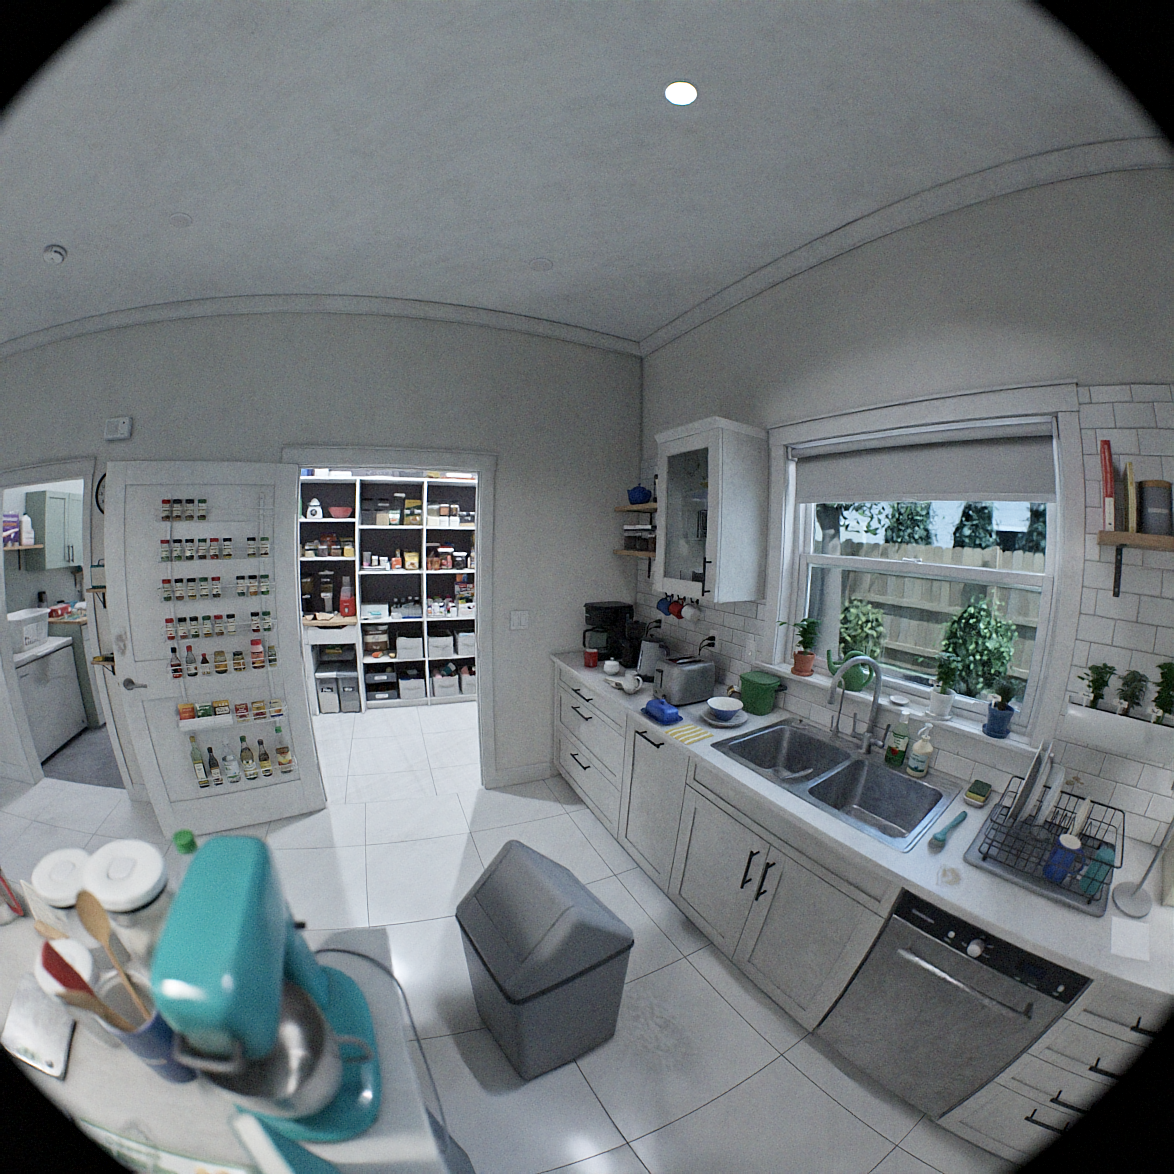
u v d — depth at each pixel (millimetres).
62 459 1268
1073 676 672
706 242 1517
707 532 1809
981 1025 314
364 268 1667
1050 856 447
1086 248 384
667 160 1041
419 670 4194
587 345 2599
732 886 1229
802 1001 835
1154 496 372
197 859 327
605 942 807
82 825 1137
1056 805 638
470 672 4257
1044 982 238
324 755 2759
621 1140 507
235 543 1753
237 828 1729
